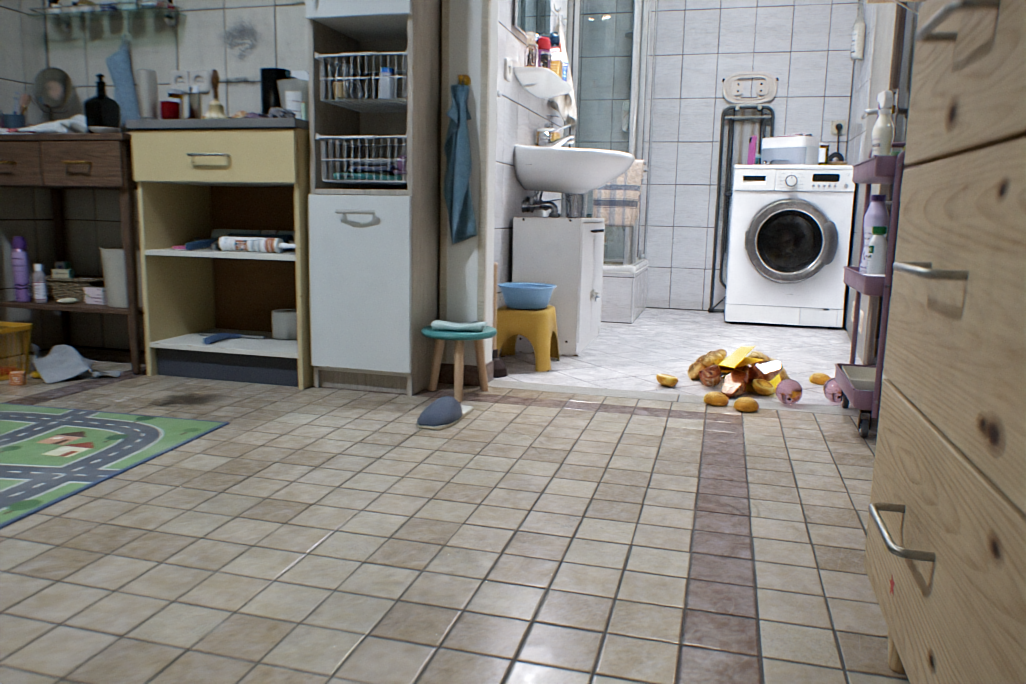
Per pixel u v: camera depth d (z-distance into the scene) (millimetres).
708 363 2790
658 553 1360
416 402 2395
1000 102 628
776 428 2185
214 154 2427
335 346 2504
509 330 2901
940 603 701
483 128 2505
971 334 665
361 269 2440
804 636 1098
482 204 2543
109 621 1097
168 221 2712
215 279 2973
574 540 1407
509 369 2931
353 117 2679
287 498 1580
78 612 1122
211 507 1523
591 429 2136
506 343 3178
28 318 3025
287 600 1169
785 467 1844
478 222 2556
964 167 715
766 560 1340
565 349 3235
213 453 1857
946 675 670
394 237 2396
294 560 1302
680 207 4830
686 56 4689
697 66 4682
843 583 1260
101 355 3035
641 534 1439
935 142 822
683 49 4688
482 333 2401
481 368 2541
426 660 1021
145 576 1234
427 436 2039
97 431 1998
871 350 3136
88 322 3167
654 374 2895
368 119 2717
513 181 3260
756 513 1553
